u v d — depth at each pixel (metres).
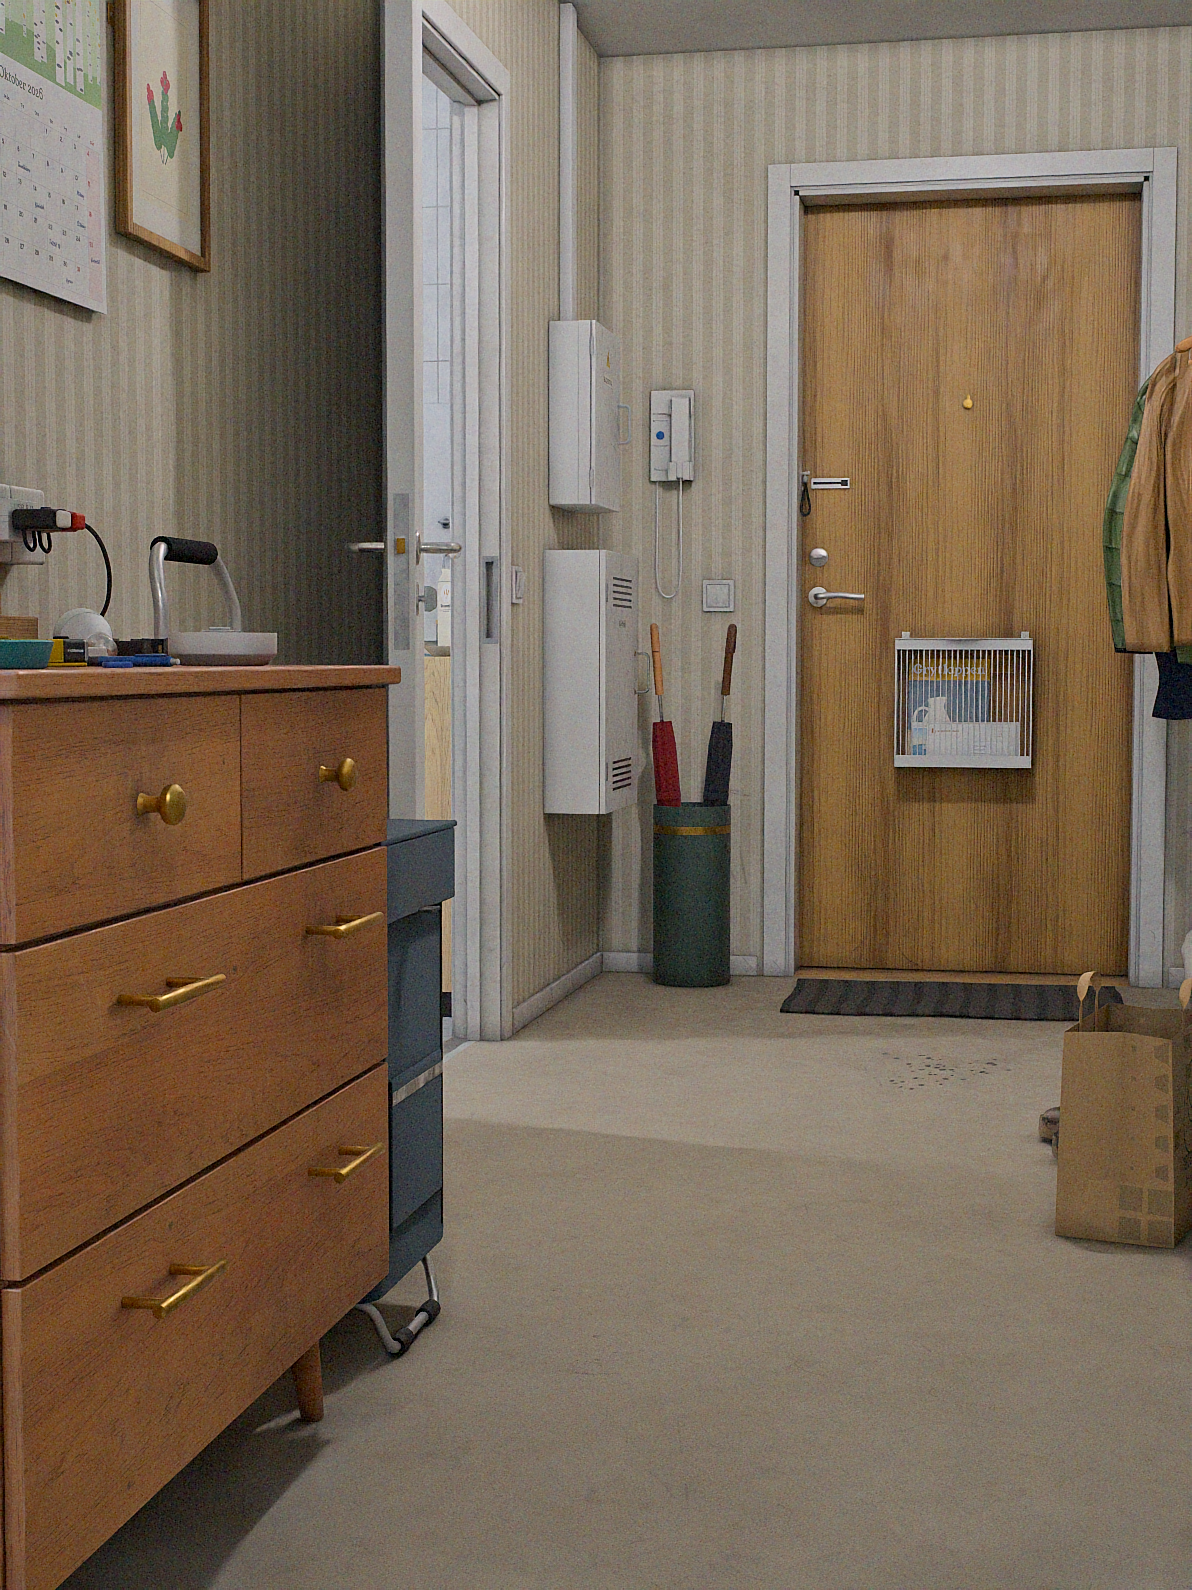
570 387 5.155
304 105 3.444
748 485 5.701
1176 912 5.557
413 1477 2.241
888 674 5.800
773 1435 2.363
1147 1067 3.124
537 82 5.015
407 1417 2.418
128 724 1.715
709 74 5.653
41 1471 1.583
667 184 5.693
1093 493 5.667
